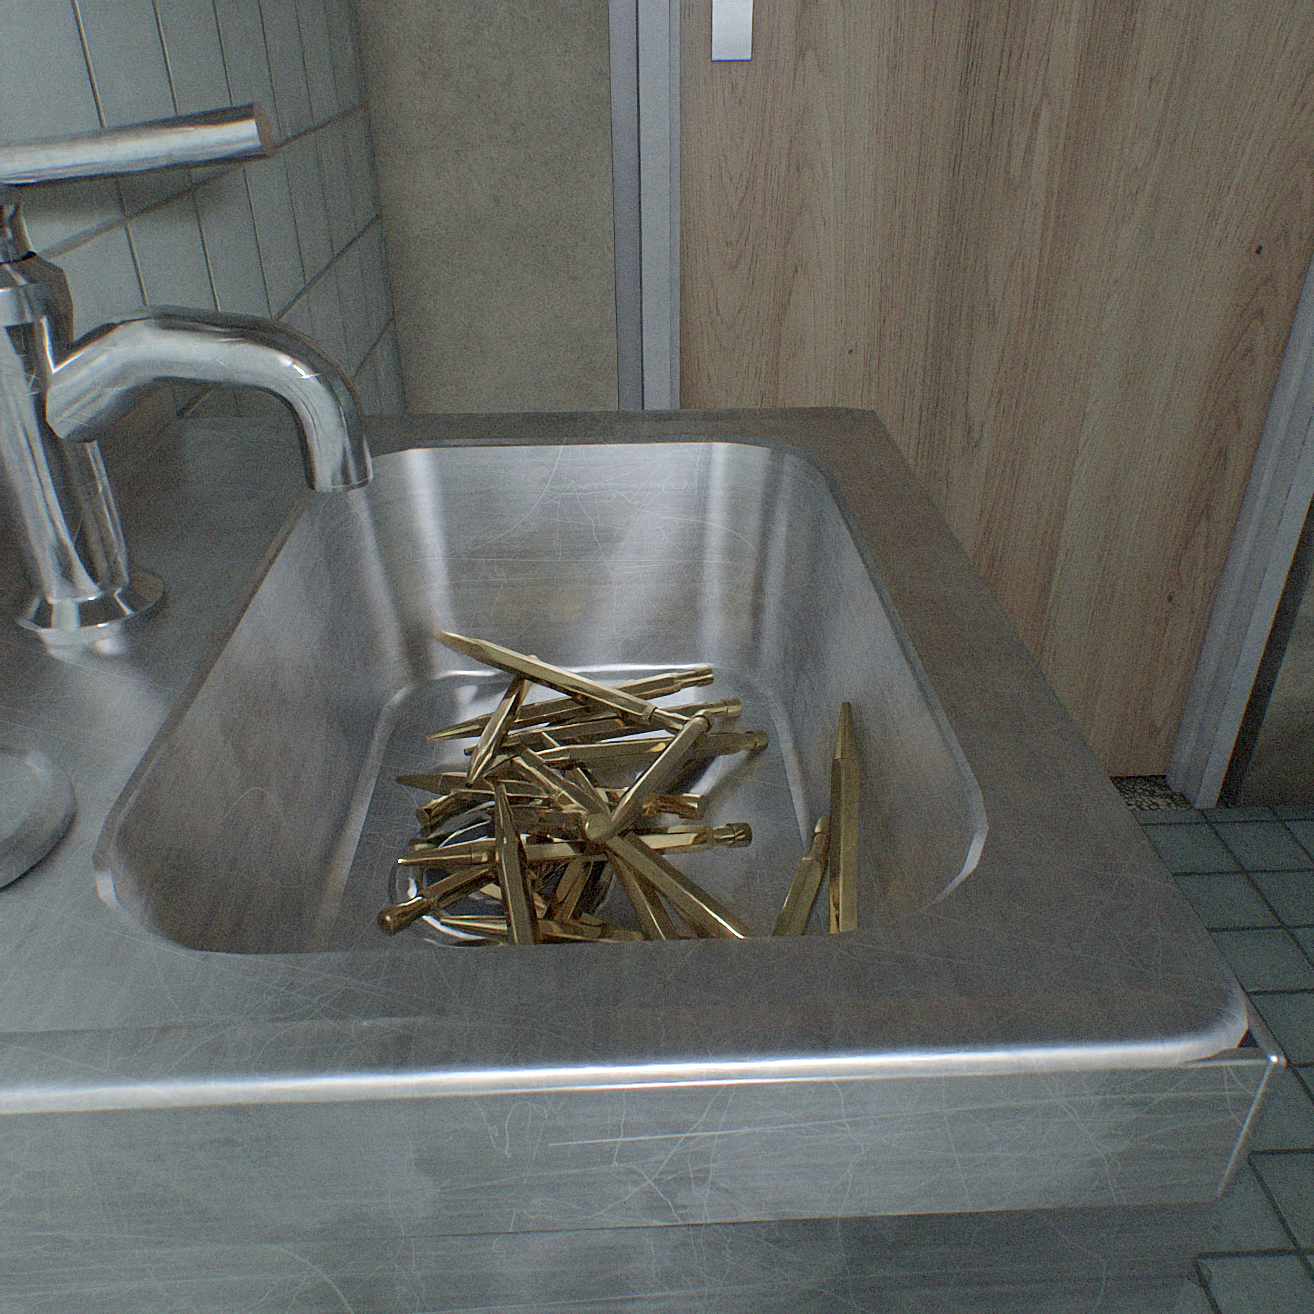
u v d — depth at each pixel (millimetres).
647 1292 256
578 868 419
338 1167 225
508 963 242
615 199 1231
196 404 615
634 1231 244
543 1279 251
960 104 1160
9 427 331
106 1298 247
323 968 241
